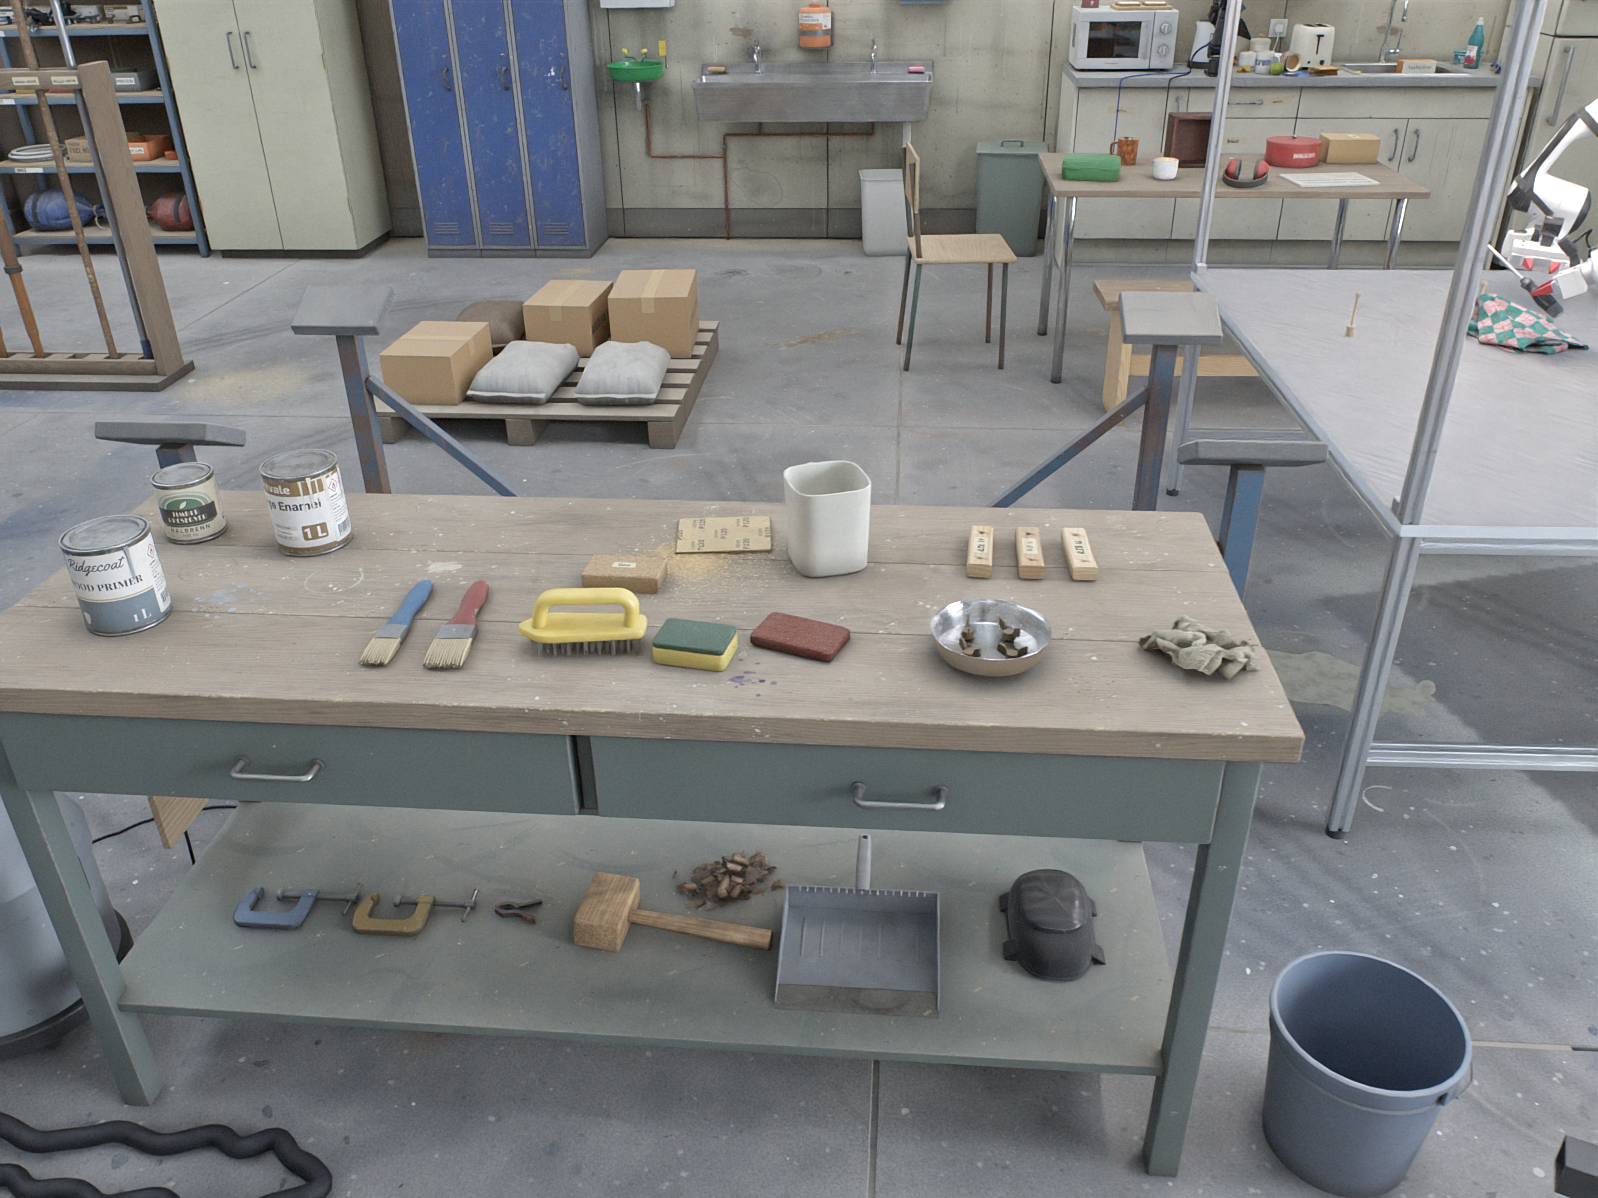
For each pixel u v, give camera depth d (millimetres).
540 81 6272
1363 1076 1953
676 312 4732
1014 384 4859
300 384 5002
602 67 6641
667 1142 1915
